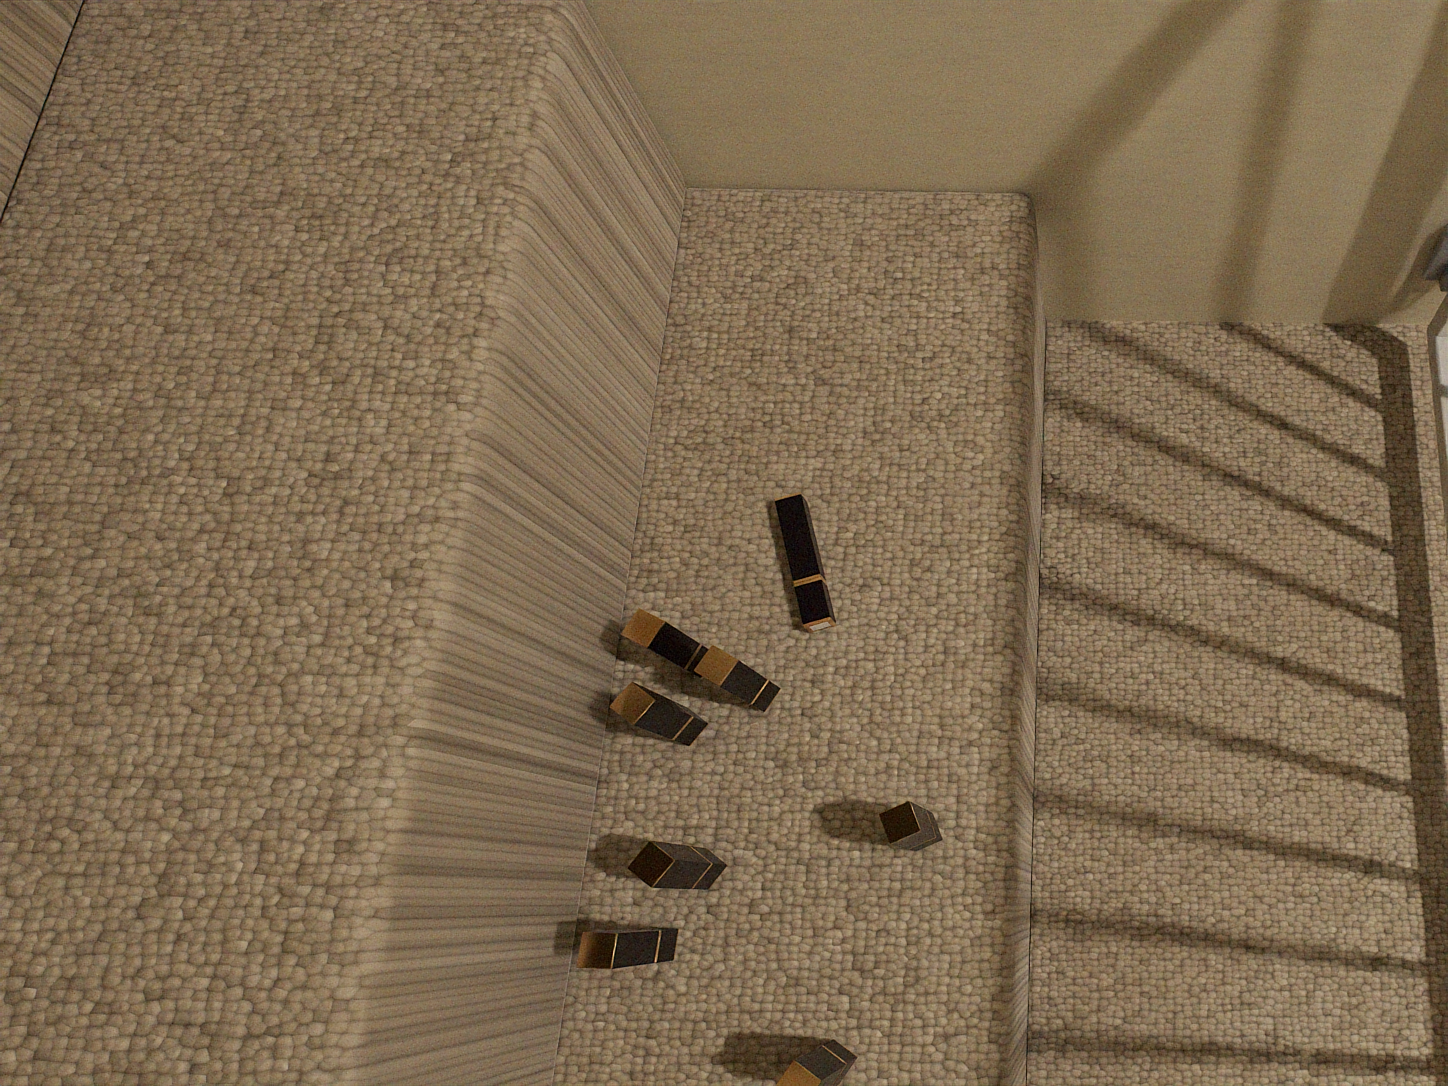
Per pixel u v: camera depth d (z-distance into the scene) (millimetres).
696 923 623
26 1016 428
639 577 685
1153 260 876
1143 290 919
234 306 527
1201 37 650
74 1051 424
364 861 450
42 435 503
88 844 448
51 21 555
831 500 705
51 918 439
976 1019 611
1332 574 899
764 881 631
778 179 776
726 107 706
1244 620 884
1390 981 802
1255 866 824
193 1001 431
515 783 547
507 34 582
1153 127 725
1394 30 645
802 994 613
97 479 497
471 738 509
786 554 693
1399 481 926
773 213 771
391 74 571
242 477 500
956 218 774
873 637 678
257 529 492
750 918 625
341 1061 429
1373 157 755
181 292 528
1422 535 912
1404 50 660
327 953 438
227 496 497
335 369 518
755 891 629
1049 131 729
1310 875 823
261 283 531
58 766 458
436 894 483
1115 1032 785
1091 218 822
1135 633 878
